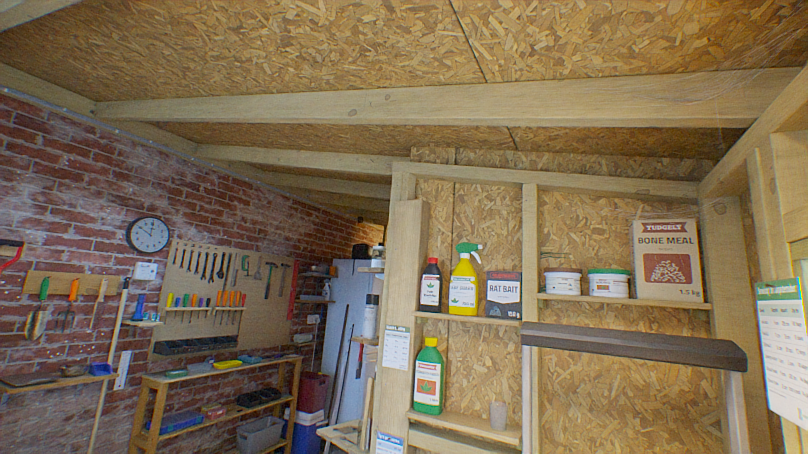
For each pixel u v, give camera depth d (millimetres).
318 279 3776
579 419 1061
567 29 678
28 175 1854
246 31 950
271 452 3129
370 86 1094
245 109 1387
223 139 2293
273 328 3193
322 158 1988
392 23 778
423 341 1337
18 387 1645
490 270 1277
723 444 854
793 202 557
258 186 3142
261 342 3072
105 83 1702
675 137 974
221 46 1065
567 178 1149
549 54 759
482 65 853
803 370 494
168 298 2376
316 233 3796
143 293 2206
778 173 573
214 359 2640
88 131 2081
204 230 2688
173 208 2491
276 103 1305
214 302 2699
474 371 1229
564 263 1169
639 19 617
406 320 1293
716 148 981
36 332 1822
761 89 654
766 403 806
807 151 562
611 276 1004
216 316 2710
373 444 1265
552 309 1157
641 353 757
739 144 705
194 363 2590
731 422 708
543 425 1101
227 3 848
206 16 925
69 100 1973
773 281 567
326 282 3777
